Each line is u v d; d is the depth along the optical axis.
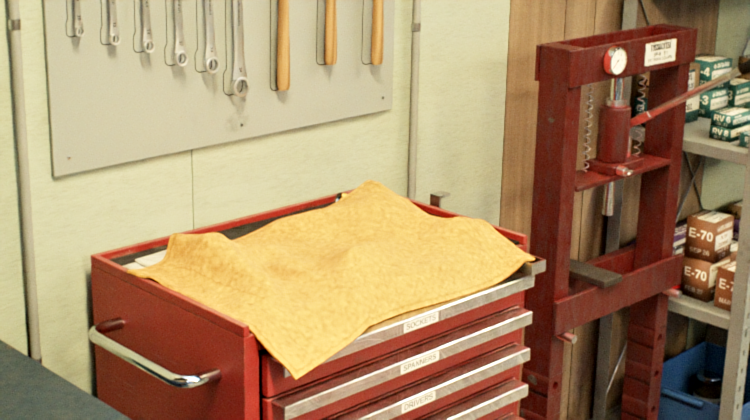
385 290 2.170
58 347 2.305
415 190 2.841
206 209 2.472
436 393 2.249
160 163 2.370
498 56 2.973
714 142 3.177
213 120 2.418
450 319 2.283
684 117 3.057
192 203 2.449
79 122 2.215
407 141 2.823
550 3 3.062
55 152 2.195
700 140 3.194
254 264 2.226
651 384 3.234
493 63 2.966
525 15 3.007
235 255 2.153
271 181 2.572
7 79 2.114
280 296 2.083
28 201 2.164
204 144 2.416
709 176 3.762
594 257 3.437
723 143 3.169
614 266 3.140
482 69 2.944
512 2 2.964
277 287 2.108
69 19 2.156
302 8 2.508
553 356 2.900
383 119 2.755
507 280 2.339
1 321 2.211
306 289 2.130
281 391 2.028
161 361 2.161
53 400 1.886
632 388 3.274
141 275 2.160
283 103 2.530
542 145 2.791
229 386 2.026
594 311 2.937
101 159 2.264
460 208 3.002
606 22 3.235
